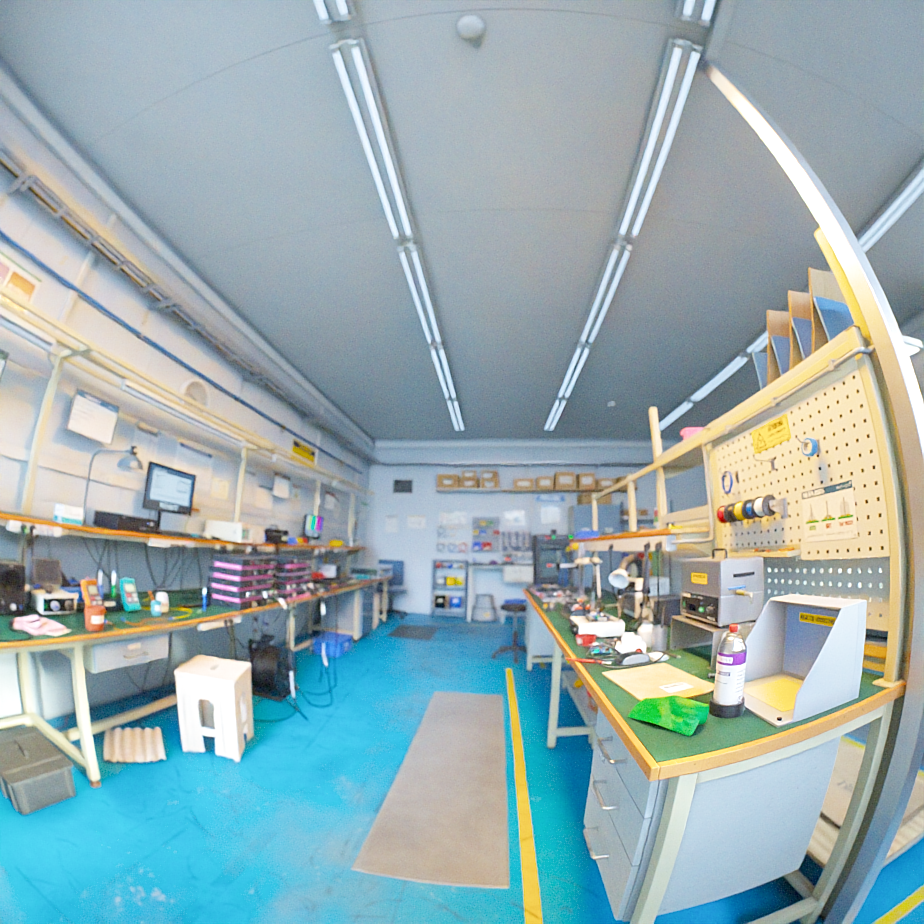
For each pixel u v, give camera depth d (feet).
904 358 1.519
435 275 8.402
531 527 20.110
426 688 8.664
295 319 10.124
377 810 3.668
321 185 5.719
